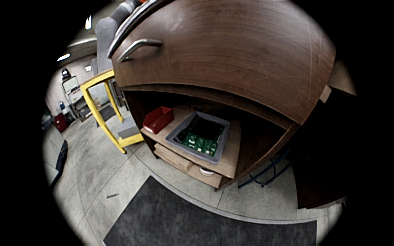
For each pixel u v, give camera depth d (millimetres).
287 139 90
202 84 90
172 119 472
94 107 242
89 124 859
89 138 607
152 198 405
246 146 272
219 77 76
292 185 449
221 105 665
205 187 521
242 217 346
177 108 602
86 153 428
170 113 434
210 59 66
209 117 514
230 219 345
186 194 472
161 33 52
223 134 420
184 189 497
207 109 614
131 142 590
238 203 429
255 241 185
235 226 303
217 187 427
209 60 67
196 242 227
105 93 1562
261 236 201
